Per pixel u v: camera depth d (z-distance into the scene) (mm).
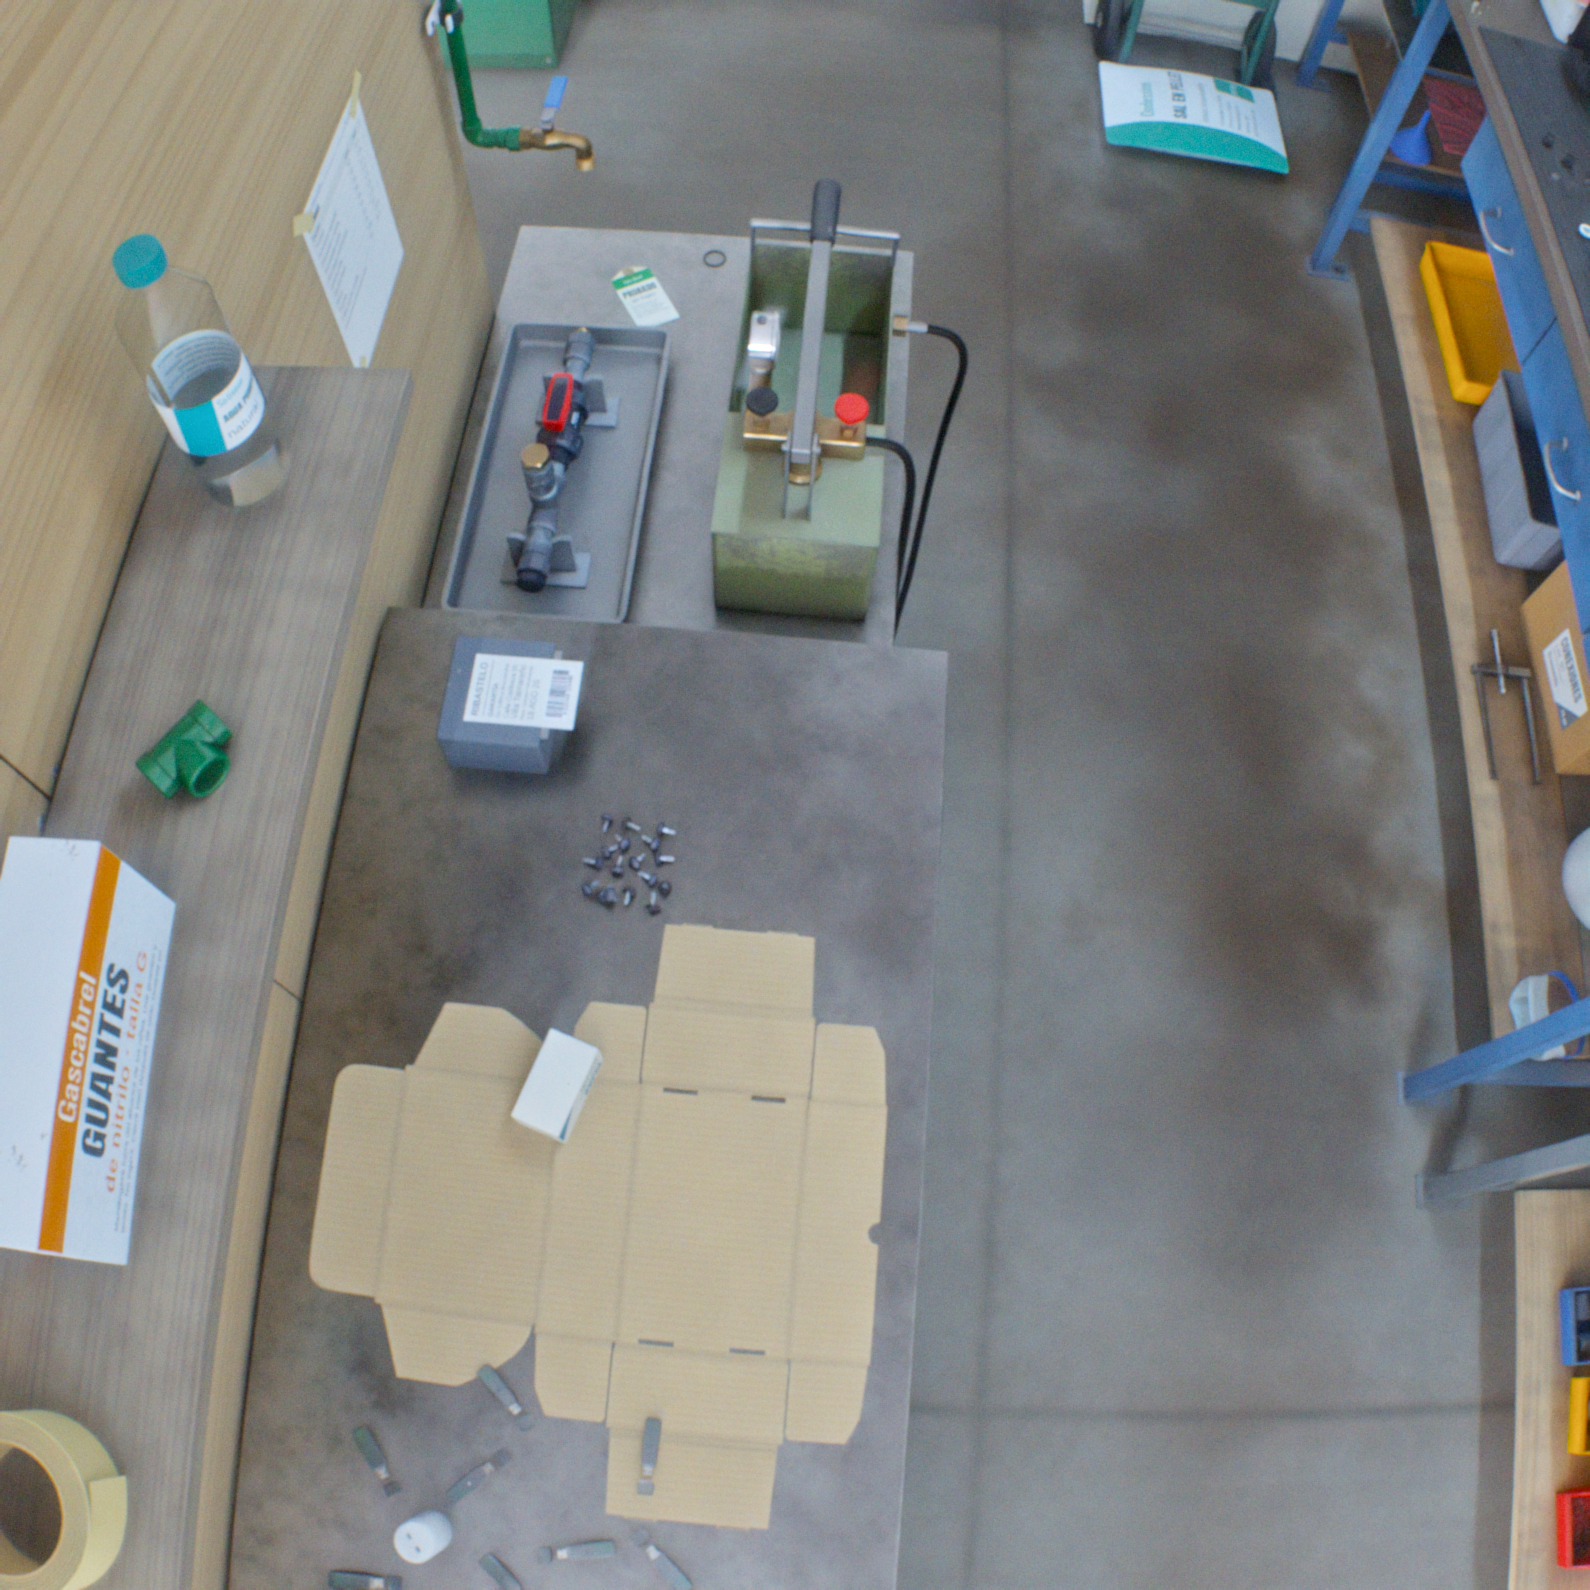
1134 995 2222
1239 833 2339
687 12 3121
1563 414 1774
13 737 747
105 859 677
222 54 870
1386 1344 2013
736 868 1379
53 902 656
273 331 1072
